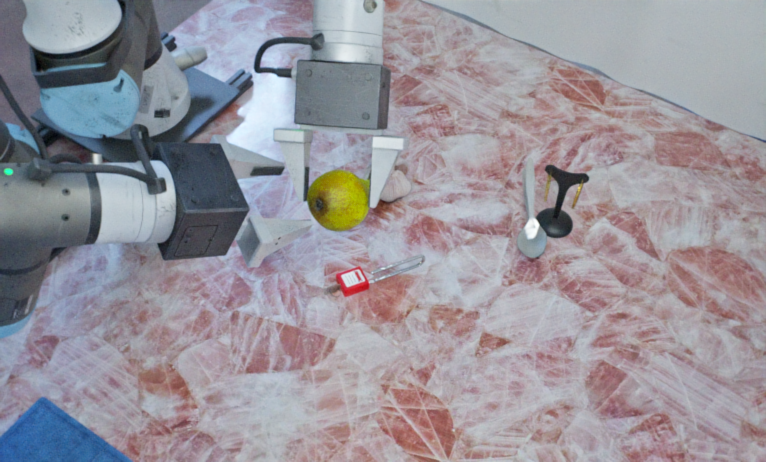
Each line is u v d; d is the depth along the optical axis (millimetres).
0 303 622
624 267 910
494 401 801
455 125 1043
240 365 816
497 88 1090
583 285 892
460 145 1021
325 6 704
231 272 887
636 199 974
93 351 820
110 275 879
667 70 1058
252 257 671
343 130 733
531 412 795
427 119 1048
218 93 1026
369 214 945
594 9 1059
